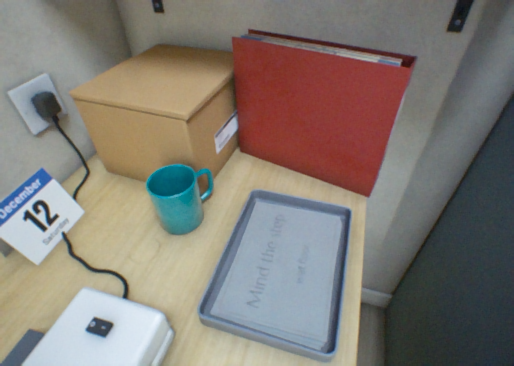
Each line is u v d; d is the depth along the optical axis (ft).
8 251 1.596
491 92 1.859
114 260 1.568
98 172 2.104
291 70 1.620
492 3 1.575
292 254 1.542
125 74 1.856
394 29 1.791
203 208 1.832
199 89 1.672
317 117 1.714
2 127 1.605
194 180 1.555
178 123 1.539
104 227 1.734
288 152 1.996
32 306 1.388
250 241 1.607
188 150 1.647
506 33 1.641
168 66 1.935
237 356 1.221
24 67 1.655
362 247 1.603
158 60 2.019
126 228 1.726
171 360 1.213
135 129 1.693
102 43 2.144
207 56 2.052
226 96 1.896
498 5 1.573
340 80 1.510
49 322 1.332
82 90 1.701
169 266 1.538
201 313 1.318
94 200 1.899
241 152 2.243
